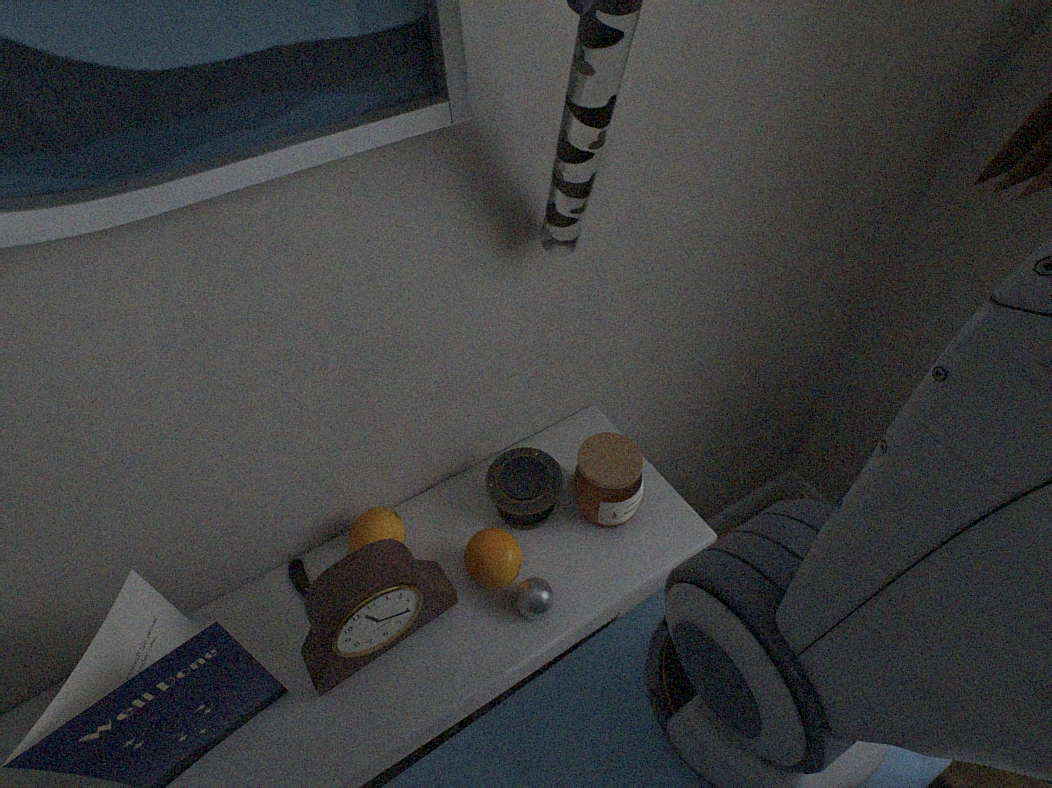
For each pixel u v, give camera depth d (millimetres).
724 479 1339
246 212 438
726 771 317
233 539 637
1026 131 774
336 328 542
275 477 615
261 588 682
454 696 587
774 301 952
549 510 710
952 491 163
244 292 475
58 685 627
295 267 485
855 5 643
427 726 571
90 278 410
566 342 734
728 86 615
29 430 454
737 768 308
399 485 732
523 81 491
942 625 182
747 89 632
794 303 993
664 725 370
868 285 1108
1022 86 868
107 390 464
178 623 573
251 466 589
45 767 448
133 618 512
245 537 645
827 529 208
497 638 624
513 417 772
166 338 464
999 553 161
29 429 454
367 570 540
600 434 688
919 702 198
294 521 671
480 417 734
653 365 877
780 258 881
